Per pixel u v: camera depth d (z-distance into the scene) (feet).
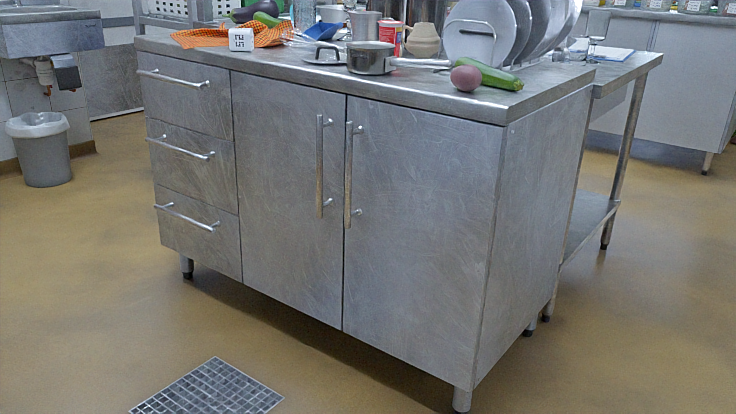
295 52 5.581
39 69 9.532
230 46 5.461
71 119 10.861
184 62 5.773
